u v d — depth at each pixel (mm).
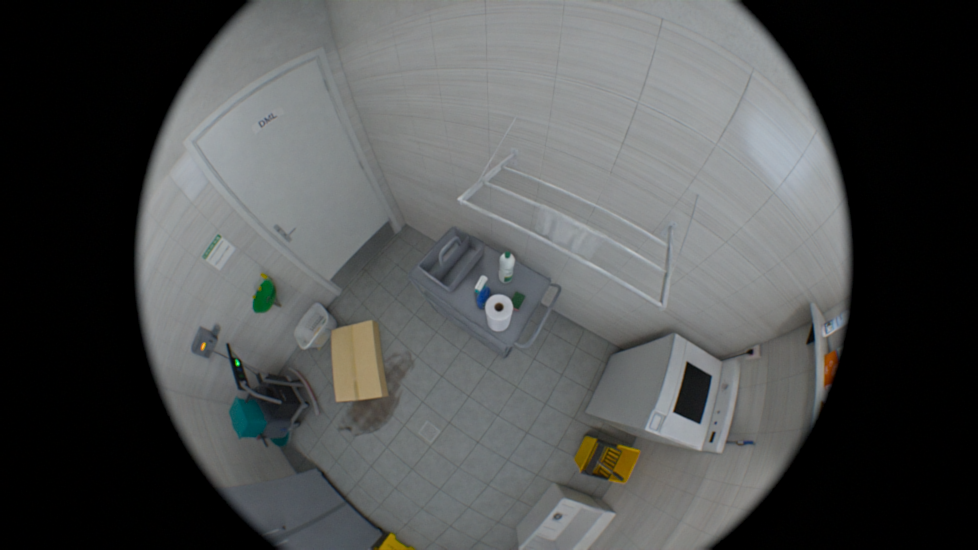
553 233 786
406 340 1832
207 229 586
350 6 472
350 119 1275
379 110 1159
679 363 833
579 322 1847
